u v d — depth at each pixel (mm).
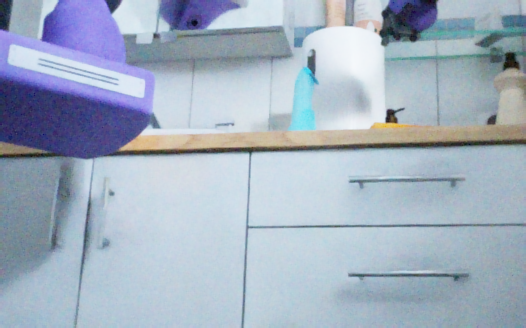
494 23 1979
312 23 2191
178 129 1674
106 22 1420
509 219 1489
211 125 2149
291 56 2171
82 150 1549
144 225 1611
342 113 1759
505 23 2092
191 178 1625
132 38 2124
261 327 1507
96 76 1340
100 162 1672
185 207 1608
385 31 1680
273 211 1573
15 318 1598
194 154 1640
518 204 1494
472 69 2069
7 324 1597
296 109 1686
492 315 1441
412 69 2098
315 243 1539
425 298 1471
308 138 1592
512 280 1454
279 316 1508
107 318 1565
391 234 1518
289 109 2124
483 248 1481
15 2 2385
